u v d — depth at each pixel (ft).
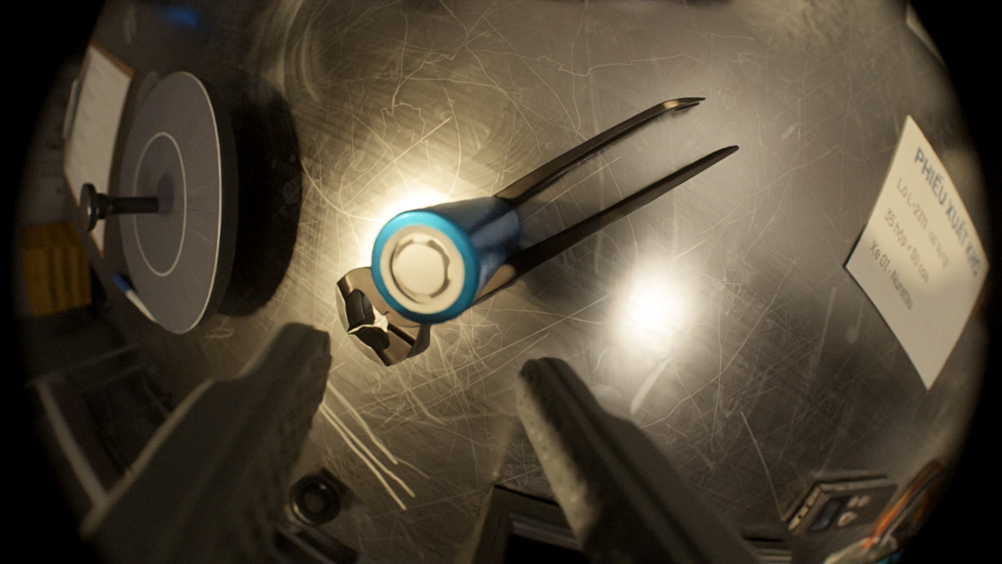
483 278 0.219
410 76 0.418
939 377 0.313
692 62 0.345
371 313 0.500
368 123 0.443
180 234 0.400
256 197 0.506
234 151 0.383
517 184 0.391
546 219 0.425
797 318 0.379
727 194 0.372
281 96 0.460
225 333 0.591
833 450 0.395
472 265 0.204
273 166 0.487
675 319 0.417
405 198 0.454
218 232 0.377
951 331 0.291
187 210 0.387
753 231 0.373
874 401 0.363
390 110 0.433
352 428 0.559
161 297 0.445
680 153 0.375
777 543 0.436
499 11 0.377
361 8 0.407
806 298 0.371
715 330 0.408
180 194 0.386
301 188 0.484
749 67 0.328
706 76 0.345
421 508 0.572
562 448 0.173
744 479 0.439
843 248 0.343
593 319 0.438
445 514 0.563
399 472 0.560
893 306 0.327
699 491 0.458
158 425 6.097
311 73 0.443
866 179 0.313
